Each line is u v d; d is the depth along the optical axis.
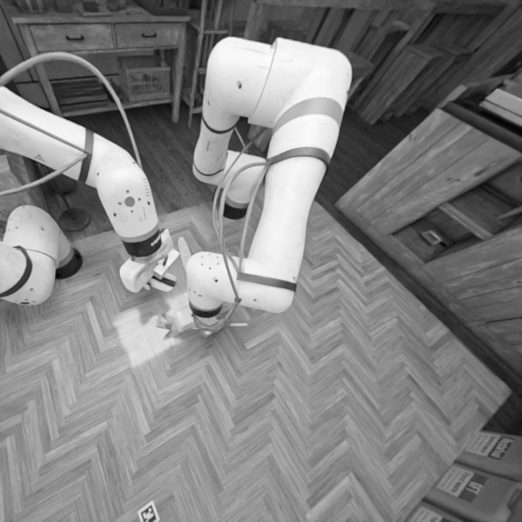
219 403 0.597
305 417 0.601
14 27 1.824
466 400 0.668
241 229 0.915
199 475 0.519
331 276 0.844
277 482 0.528
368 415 0.620
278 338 0.703
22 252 0.463
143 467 0.516
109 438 0.536
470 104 1.249
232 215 0.917
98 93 2.104
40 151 0.354
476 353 1.525
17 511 0.461
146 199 0.364
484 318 1.500
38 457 0.506
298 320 0.740
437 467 0.576
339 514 0.511
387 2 2.071
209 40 2.183
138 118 2.546
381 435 0.599
